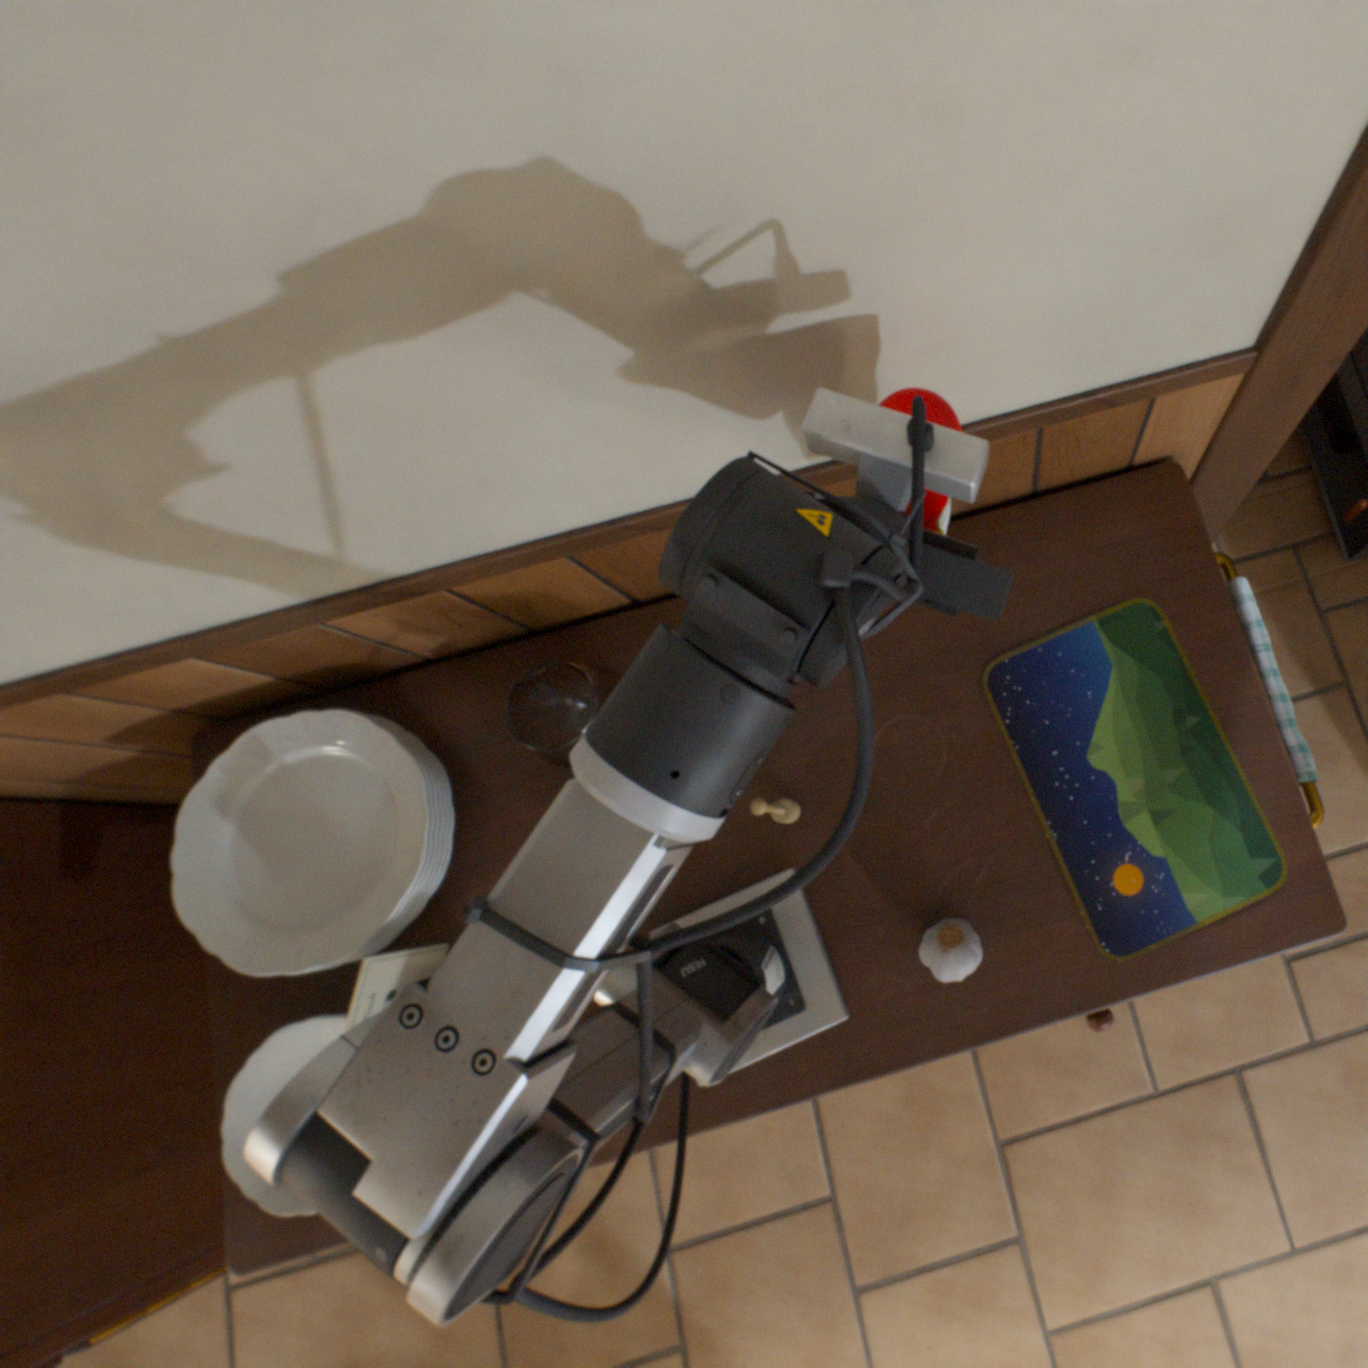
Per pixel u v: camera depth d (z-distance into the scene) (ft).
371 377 1.460
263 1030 2.386
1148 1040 4.843
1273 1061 4.813
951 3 1.116
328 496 1.742
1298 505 5.566
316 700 2.598
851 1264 4.611
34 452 1.405
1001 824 2.493
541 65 1.043
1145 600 2.637
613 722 0.962
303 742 2.416
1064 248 1.655
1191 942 2.414
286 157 1.061
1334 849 5.071
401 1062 0.947
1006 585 1.461
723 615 0.973
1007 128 1.338
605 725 0.967
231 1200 2.290
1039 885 2.453
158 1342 4.556
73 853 2.855
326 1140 0.972
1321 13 1.299
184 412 1.415
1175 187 1.579
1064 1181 4.686
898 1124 4.759
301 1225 2.275
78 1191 2.605
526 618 2.555
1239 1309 4.540
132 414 1.387
